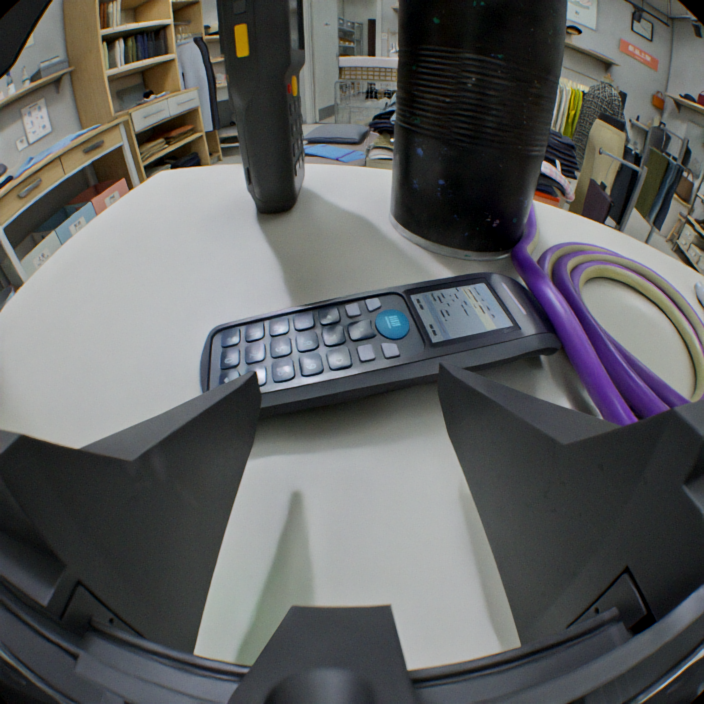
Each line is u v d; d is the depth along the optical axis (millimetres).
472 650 71
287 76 154
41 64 738
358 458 118
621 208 1673
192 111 2037
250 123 169
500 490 61
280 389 113
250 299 172
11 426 117
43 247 1251
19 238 1354
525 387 135
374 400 133
